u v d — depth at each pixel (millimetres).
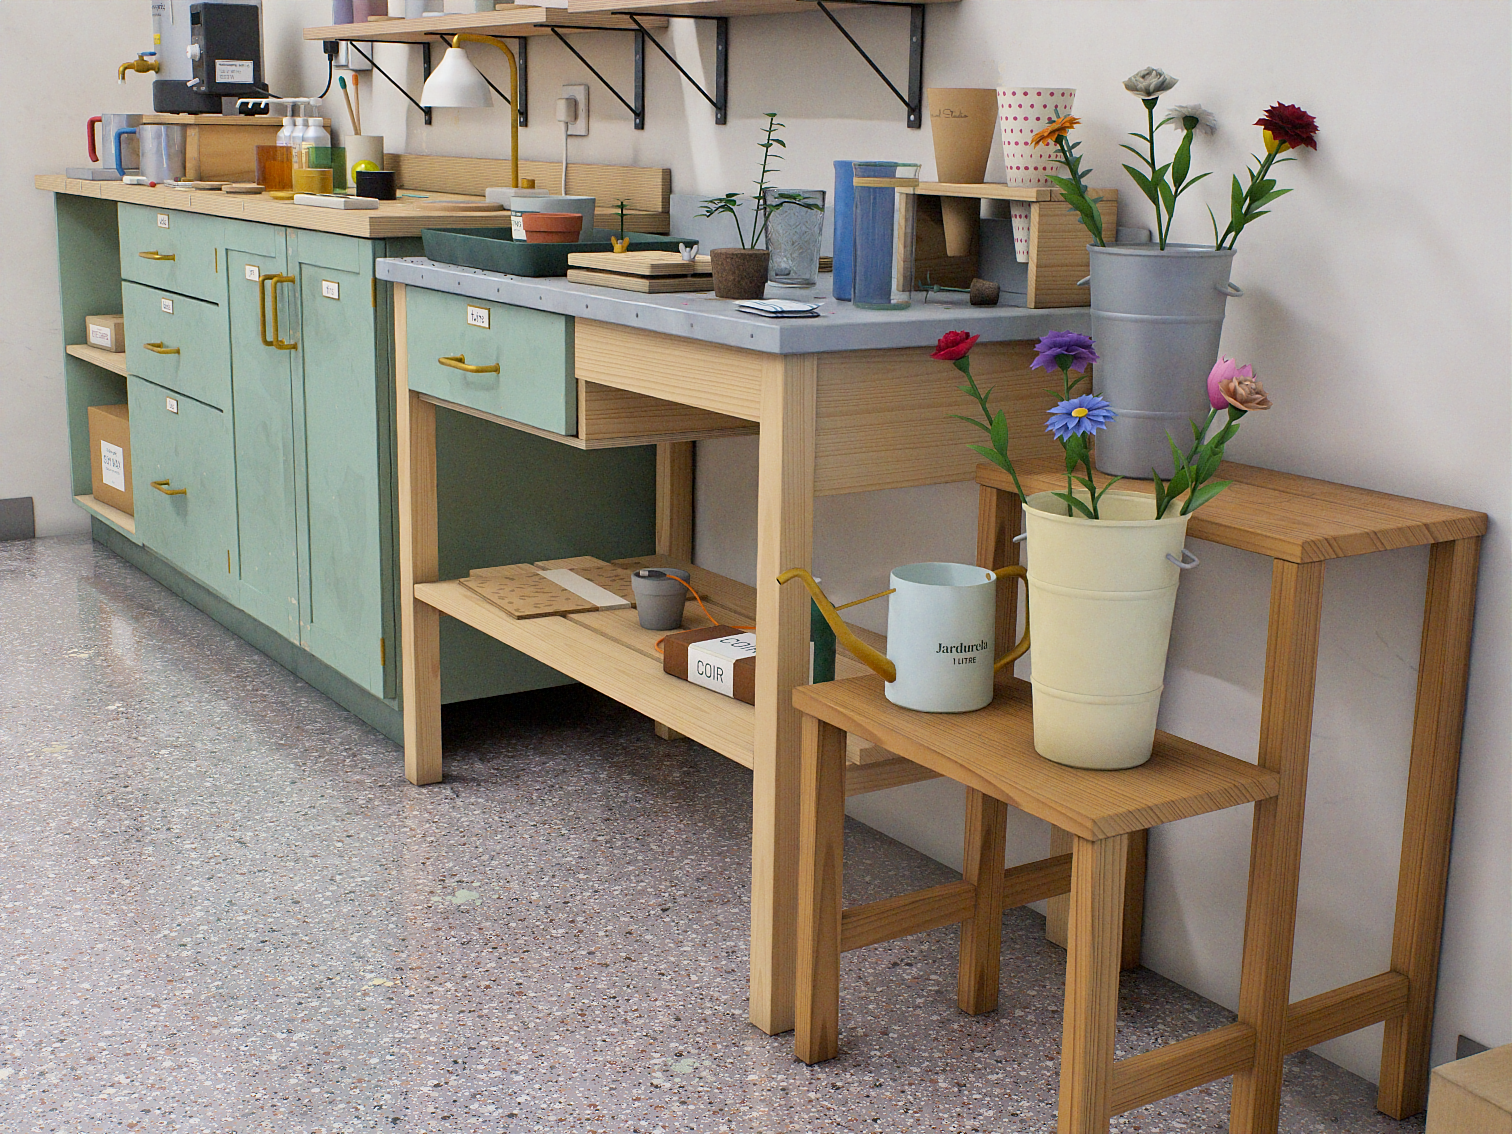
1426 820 1941
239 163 4138
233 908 2500
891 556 2720
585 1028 2186
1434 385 1932
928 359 2129
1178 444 2023
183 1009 2215
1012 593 2139
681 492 3131
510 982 2299
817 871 2061
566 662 2503
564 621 2696
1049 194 2189
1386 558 2003
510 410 2553
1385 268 1966
